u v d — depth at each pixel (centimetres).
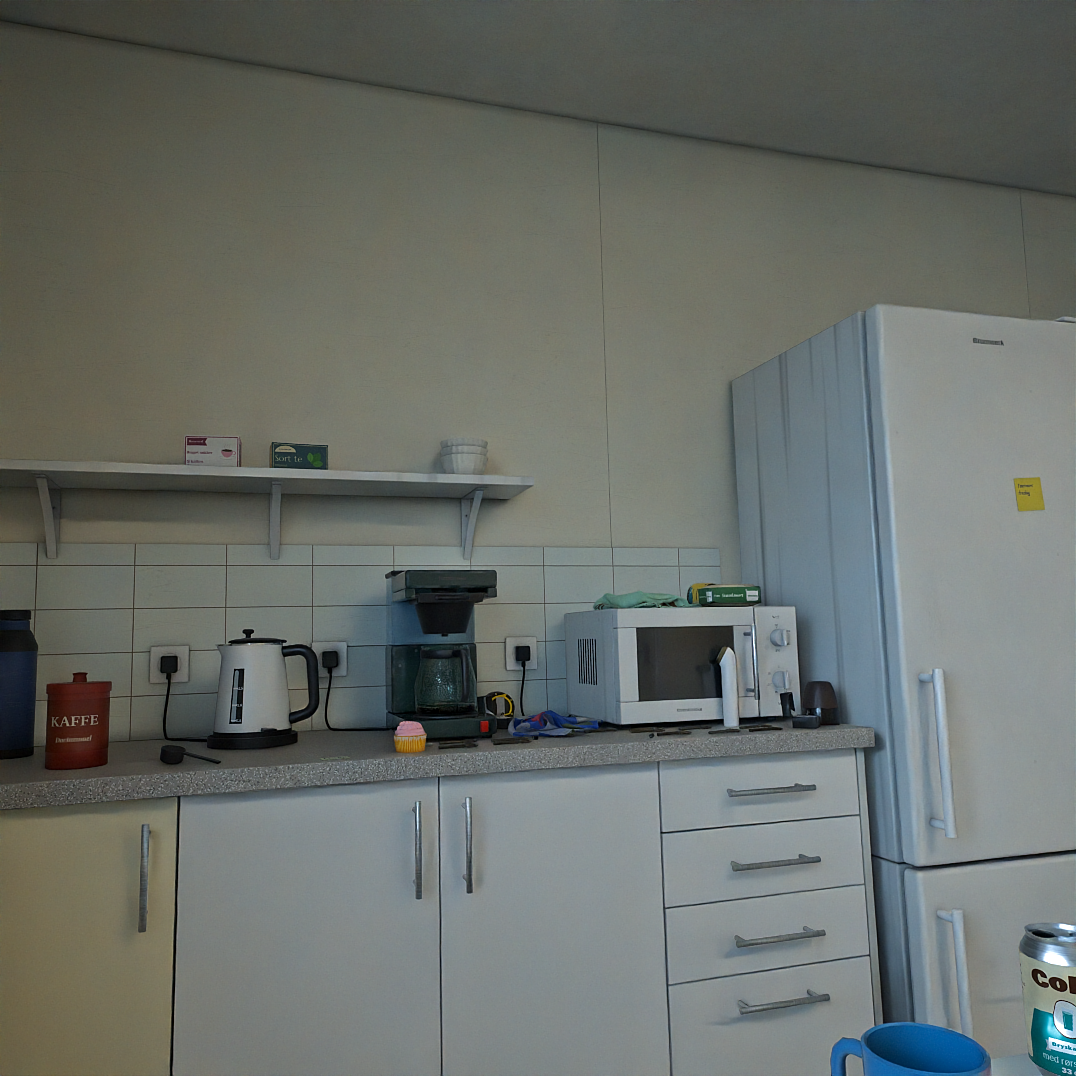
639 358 258.1
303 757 166.6
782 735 187.4
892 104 258.6
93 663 205.7
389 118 243.3
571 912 173.5
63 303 213.2
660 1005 176.8
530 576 239.9
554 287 252.5
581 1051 171.0
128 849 151.7
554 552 242.8
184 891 153.5
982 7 220.2
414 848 165.9
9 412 207.0
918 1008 188.5
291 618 220.0
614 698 202.1
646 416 256.7
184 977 152.1
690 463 259.3
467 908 167.6
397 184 241.9
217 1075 152.0
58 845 148.7
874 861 201.6
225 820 156.7
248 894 156.5
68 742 159.5
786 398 235.9
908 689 193.2
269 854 158.3
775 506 240.2
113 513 211.1
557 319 251.7
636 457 254.2
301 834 160.2
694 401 262.0
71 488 209.1
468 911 167.6
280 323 228.1
